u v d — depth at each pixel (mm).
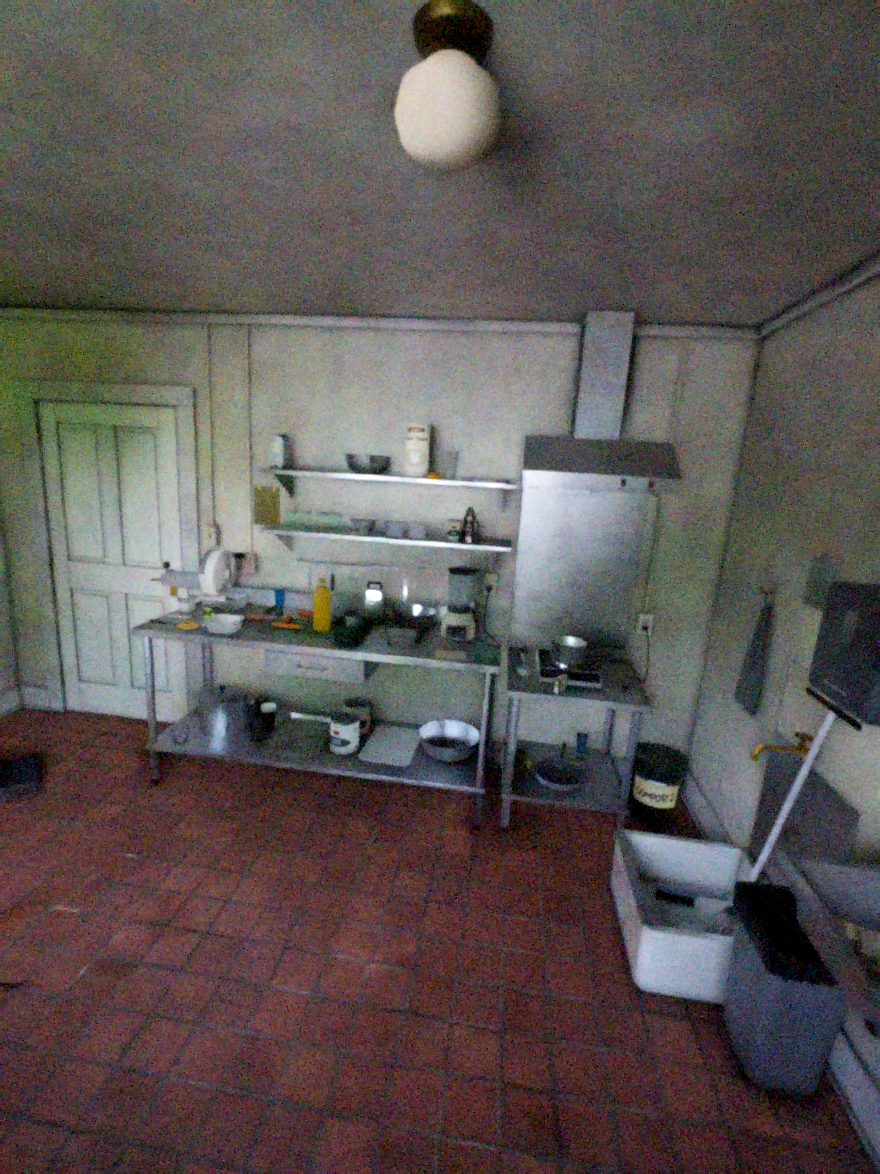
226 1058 1633
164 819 2688
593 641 3115
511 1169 1413
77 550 3473
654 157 1344
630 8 927
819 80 1062
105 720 3641
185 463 3224
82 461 3341
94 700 3685
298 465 3152
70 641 3615
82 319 3137
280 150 1413
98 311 3097
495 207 1644
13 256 2325
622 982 1961
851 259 1853
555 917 2234
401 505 3116
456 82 930
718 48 1000
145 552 3410
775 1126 1545
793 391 2333
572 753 3130
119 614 3521
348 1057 1657
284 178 1551
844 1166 1462
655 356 2775
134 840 2529
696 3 910
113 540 3417
